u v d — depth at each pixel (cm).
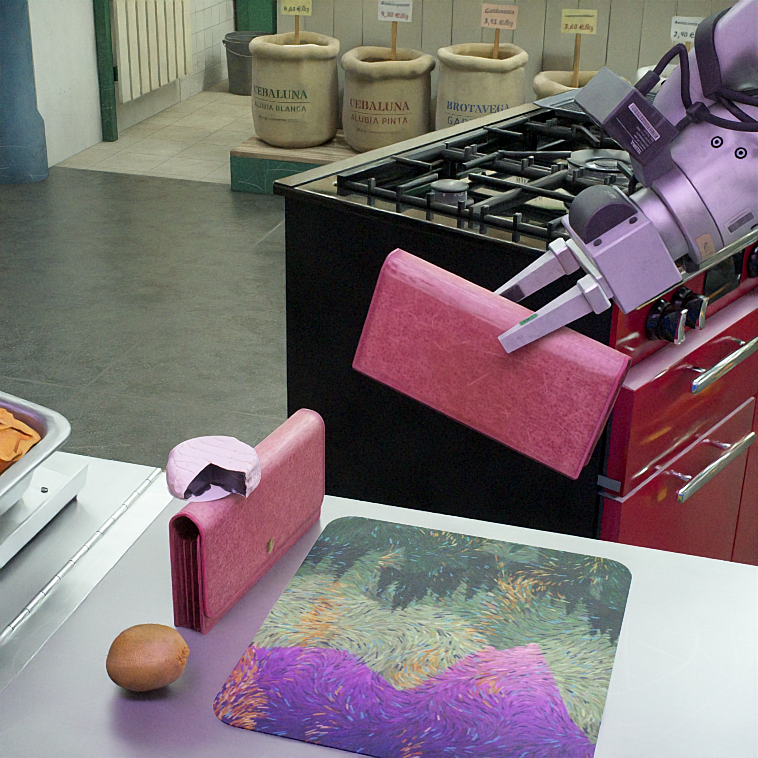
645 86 87.8
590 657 93.0
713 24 86.6
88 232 460.2
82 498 112.6
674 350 182.2
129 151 560.4
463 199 201.2
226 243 451.9
